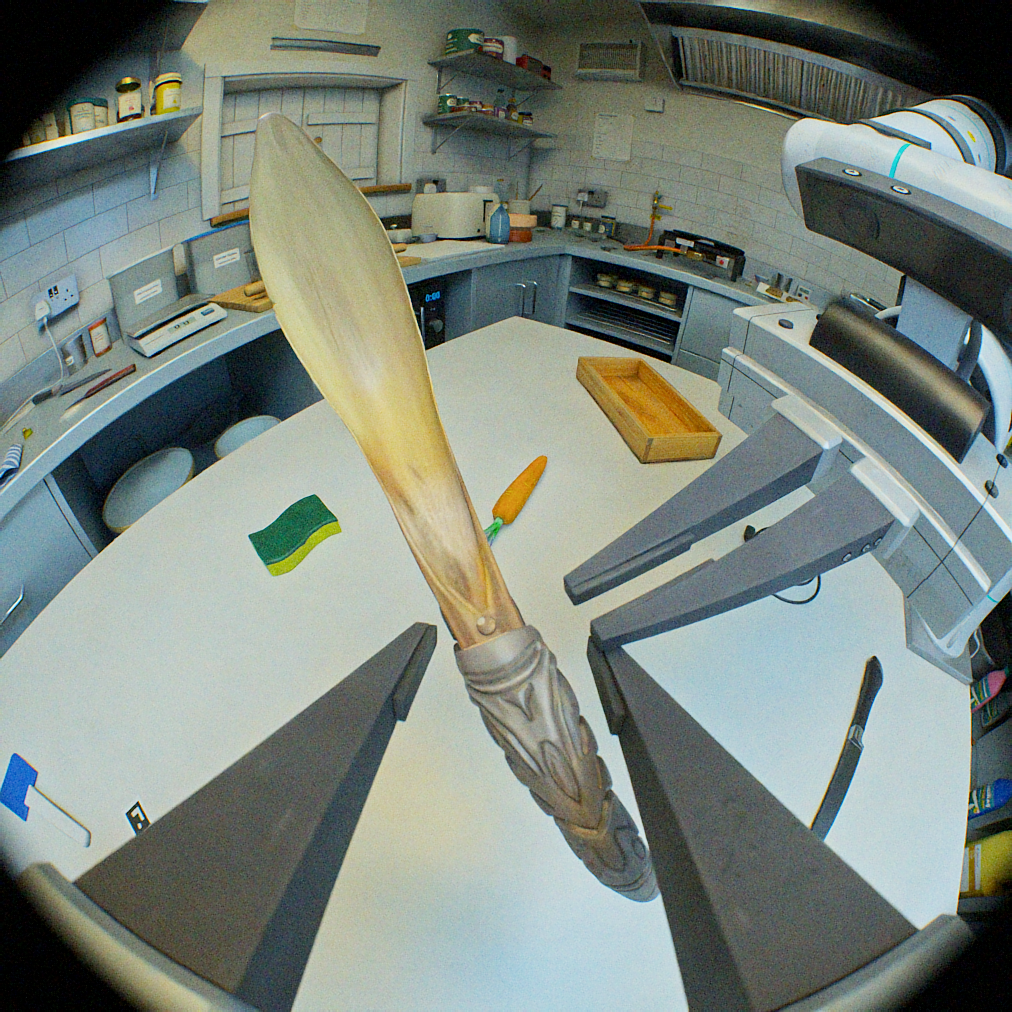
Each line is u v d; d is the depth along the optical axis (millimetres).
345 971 147
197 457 926
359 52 645
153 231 588
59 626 300
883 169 97
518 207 1700
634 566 89
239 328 567
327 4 393
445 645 397
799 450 101
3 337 299
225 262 729
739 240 1472
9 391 370
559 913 215
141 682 298
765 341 122
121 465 830
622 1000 141
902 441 82
